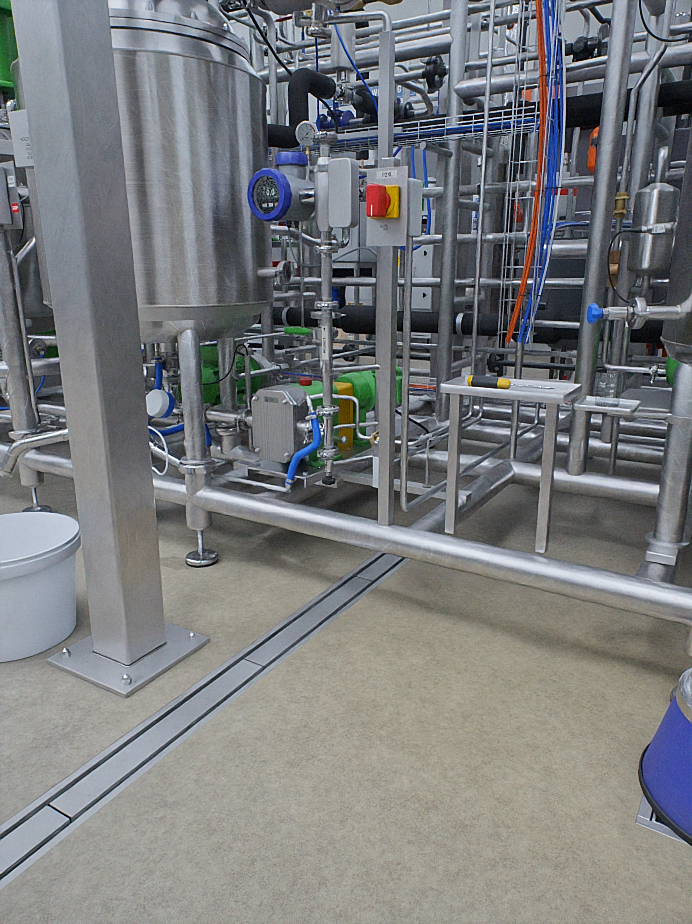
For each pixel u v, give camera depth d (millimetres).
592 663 1571
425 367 6086
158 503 2629
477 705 1421
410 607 1823
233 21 7933
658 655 1604
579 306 4168
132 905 992
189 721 1378
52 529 1791
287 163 1774
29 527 1798
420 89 2892
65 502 2647
